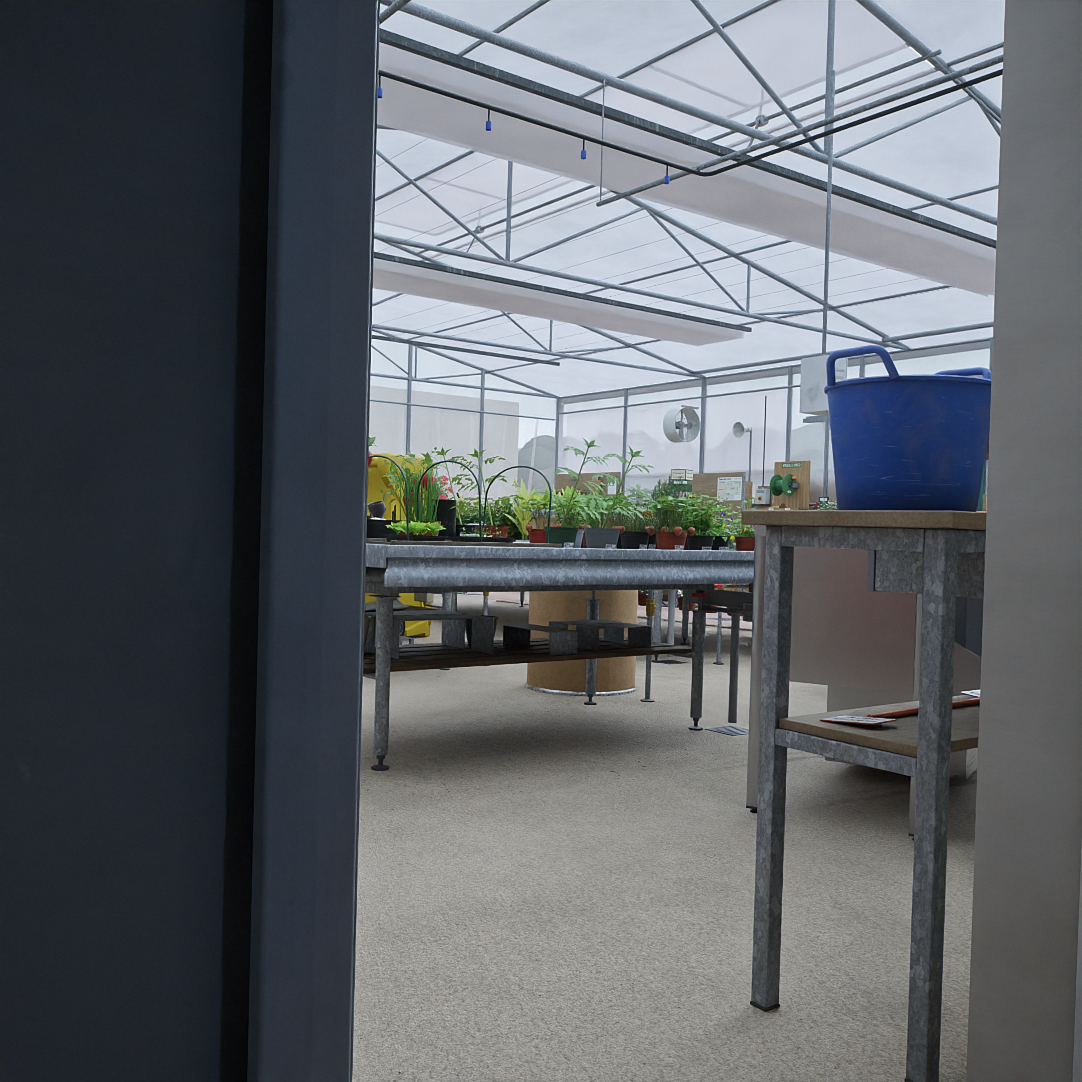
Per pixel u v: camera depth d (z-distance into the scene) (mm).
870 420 1659
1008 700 1296
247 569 546
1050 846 1252
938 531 1532
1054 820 1249
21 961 487
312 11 496
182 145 519
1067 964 1234
